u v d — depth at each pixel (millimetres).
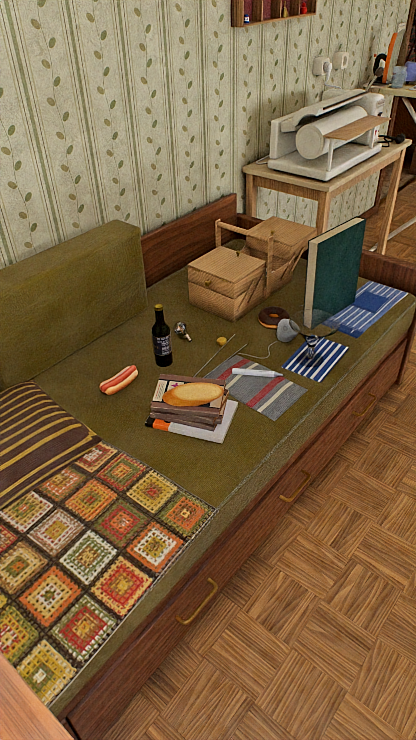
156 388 1324
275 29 1984
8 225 1433
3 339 1359
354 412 1734
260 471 1257
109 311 1633
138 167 1718
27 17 1258
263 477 1290
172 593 1165
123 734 1177
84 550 1053
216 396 1267
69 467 1233
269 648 1315
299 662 1287
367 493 1684
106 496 1158
